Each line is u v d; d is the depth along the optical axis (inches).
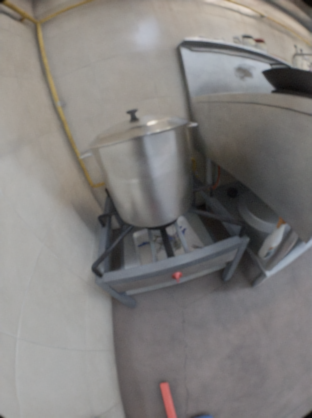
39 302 10.80
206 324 21.03
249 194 32.49
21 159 13.31
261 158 13.95
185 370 14.86
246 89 23.92
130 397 11.18
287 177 10.80
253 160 15.55
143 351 19.08
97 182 36.24
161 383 12.85
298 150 8.35
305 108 5.64
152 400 10.53
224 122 18.52
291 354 9.29
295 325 13.38
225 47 16.72
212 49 17.25
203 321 21.65
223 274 26.43
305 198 8.97
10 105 10.01
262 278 20.24
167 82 24.13
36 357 6.10
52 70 16.98
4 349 3.70
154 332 21.91
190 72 21.54
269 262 18.01
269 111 9.79
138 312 25.74
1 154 9.80
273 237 17.70
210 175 35.26
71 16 8.57
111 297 29.15
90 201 34.81
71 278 18.48
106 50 17.37
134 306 26.19
